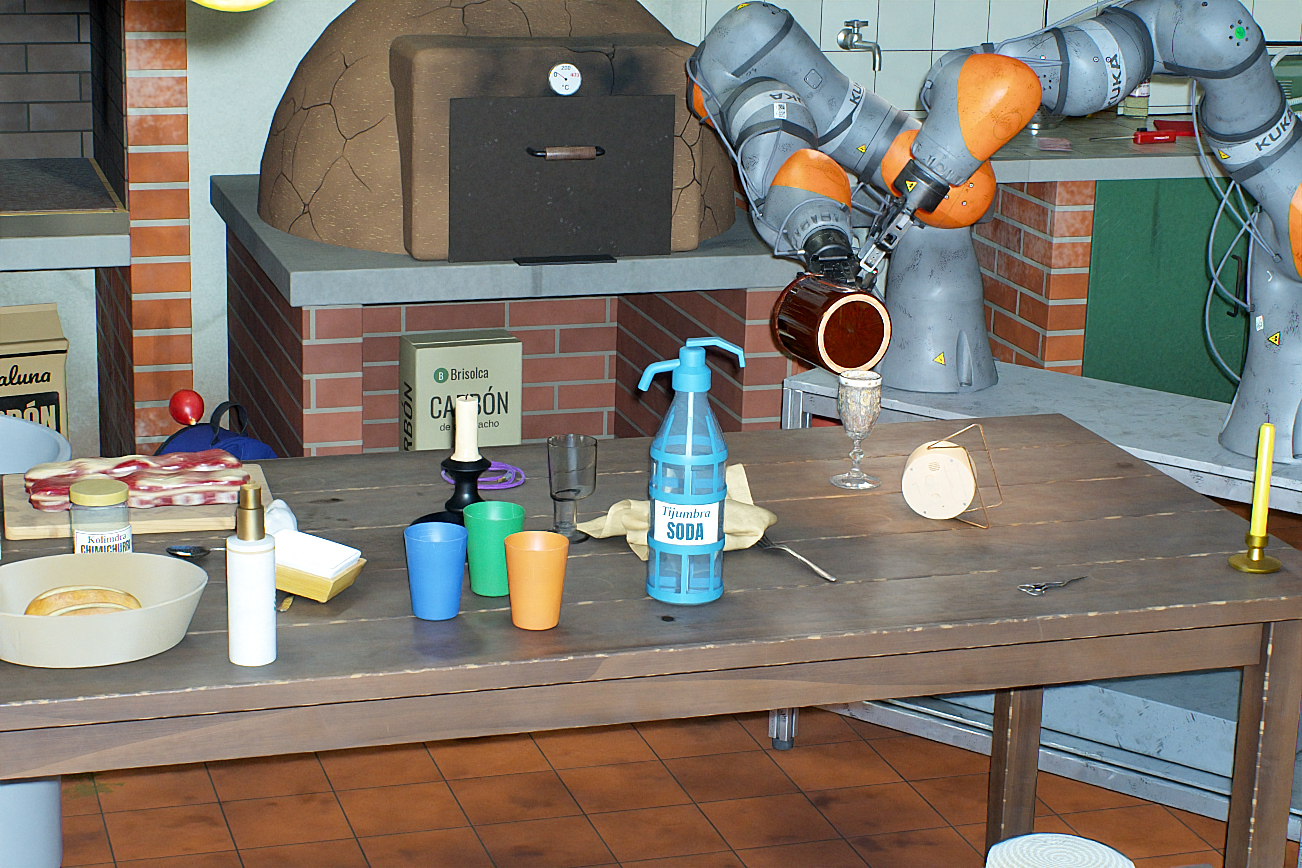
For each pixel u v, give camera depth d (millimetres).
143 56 5039
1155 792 4277
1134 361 6162
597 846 4296
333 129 5193
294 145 5284
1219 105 3918
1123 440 4214
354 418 5088
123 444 5476
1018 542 3478
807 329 3767
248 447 5127
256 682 2899
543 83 5025
